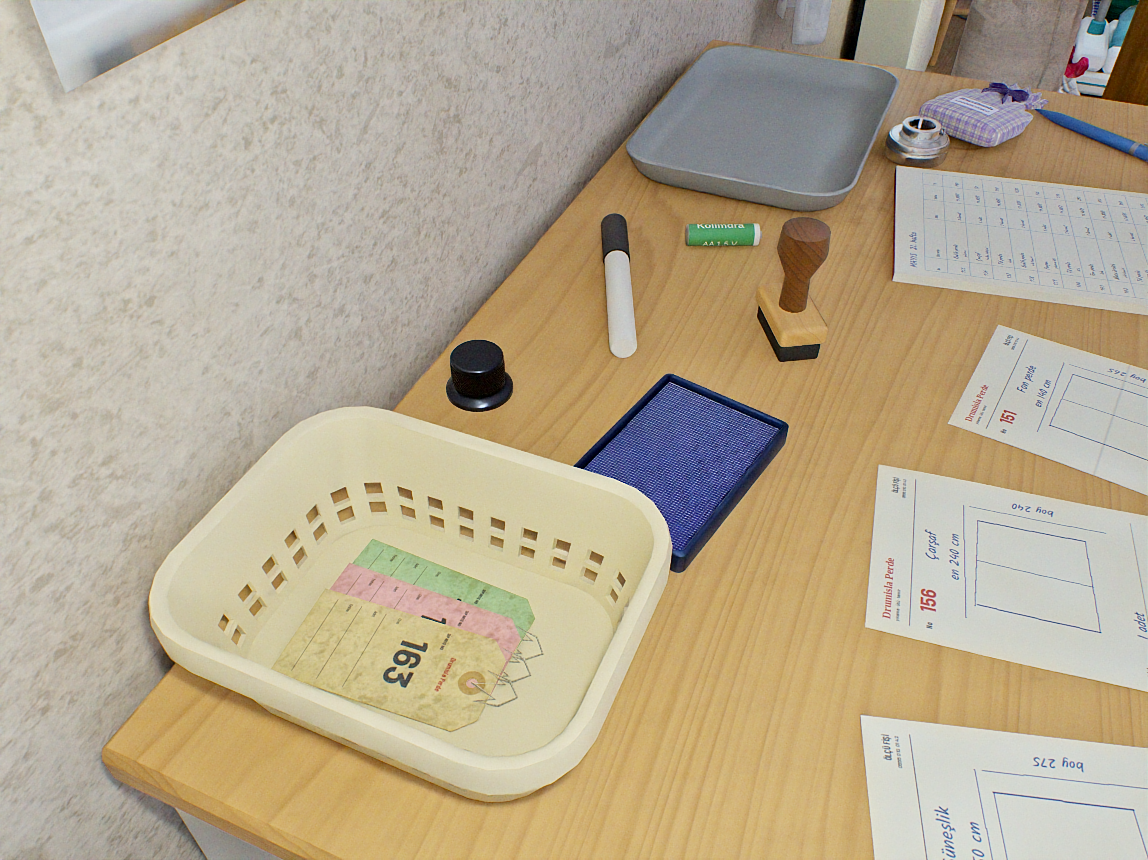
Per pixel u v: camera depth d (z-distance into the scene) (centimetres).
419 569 43.1
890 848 34.3
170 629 34.0
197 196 36.4
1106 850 34.2
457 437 41.3
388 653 39.5
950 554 44.3
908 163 71.5
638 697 38.9
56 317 31.9
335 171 44.2
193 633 35.9
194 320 38.2
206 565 37.6
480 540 43.5
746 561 44.1
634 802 35.6
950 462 48.8
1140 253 61.9
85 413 34.2
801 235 50.8
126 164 32.9
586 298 59.6
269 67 38.2
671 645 40.7
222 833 42.9
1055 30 136.0
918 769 36.5
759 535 45.2
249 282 40.6
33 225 30.2
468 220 58.0
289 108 40.0
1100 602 42.2
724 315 58.2
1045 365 54.5
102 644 38.3
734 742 37.4
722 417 49.8
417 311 55.2
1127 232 63.8
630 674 39.7
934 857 34.0
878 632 41.2
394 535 44.8
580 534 40.9
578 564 41.8
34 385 31.9
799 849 34.3
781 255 52.0
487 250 61.7
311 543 43.2
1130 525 45.6
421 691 38.2
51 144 30.0
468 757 30.3
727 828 34.9
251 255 40.3
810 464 48.7
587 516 40.3
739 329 57.2
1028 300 59.3
